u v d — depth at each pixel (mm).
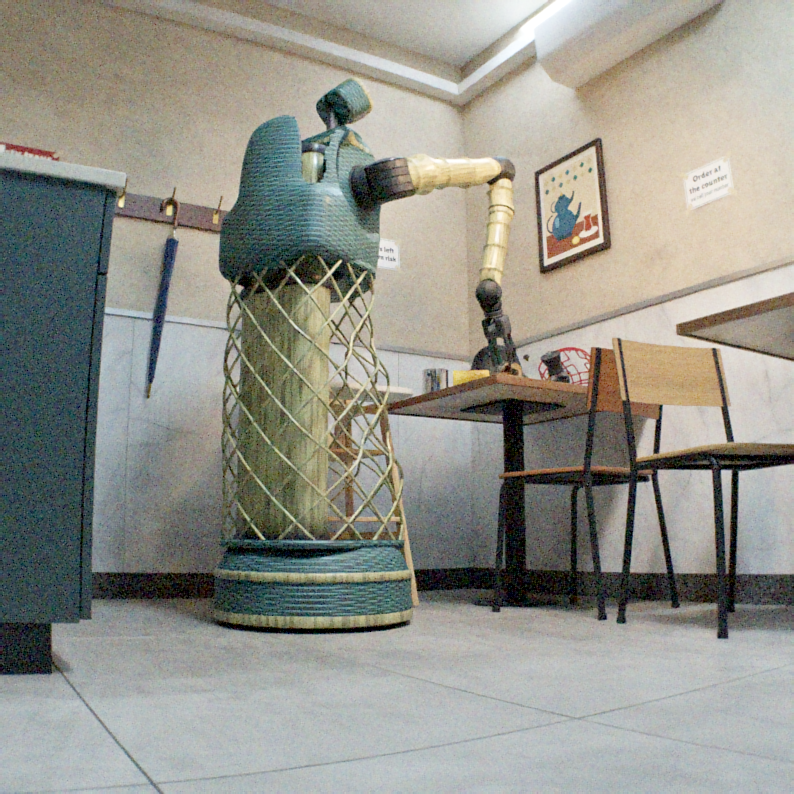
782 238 2379
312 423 2085
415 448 3573
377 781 743
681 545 2637
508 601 2741
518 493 2827
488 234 2607
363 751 856
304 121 3517
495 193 2641
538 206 3420
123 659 1442
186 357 3069
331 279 2137
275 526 2065
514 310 3548
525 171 3554
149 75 3139
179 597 2901
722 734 860
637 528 2819
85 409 1336
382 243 3641
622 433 2929
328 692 1200
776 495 2333
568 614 2347
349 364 3457
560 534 3165
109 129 3016
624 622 2053
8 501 1242
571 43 3038
